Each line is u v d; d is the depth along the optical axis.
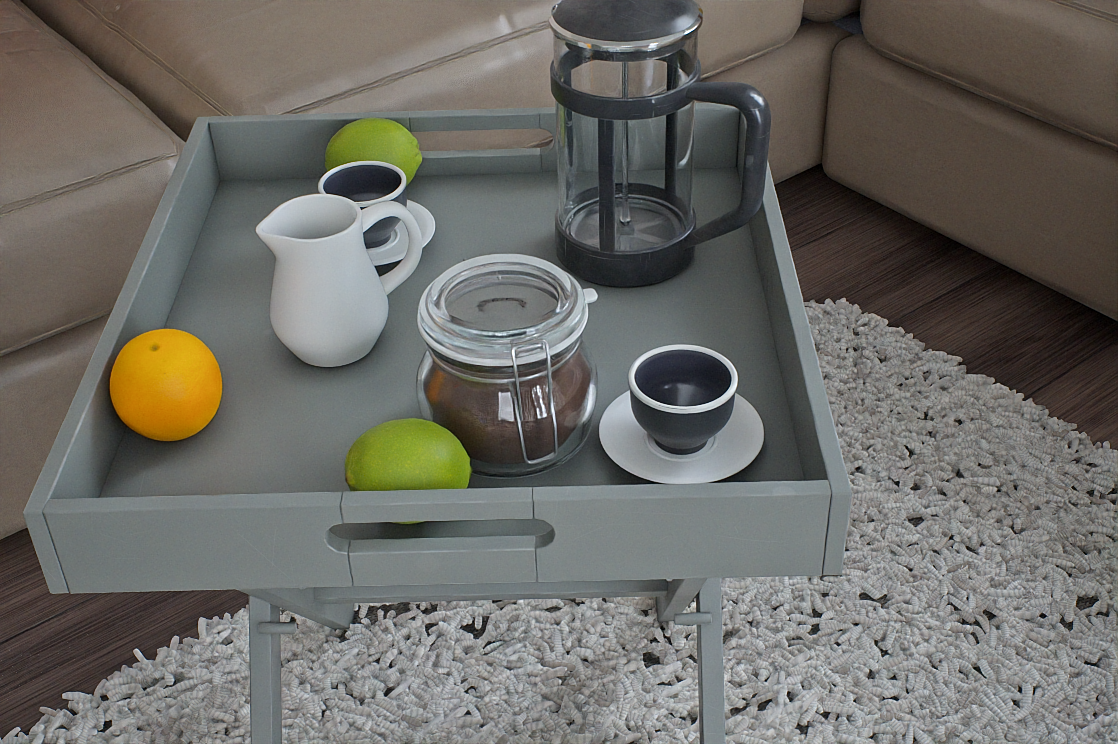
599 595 1.154
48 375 1.307
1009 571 1.343
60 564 0.757
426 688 1.246
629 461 0.809
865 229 1.878
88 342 1.322
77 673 1.302
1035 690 1.226
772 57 1.754
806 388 0.799
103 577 0.762
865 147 1.796
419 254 0.913
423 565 0.757
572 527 0.741
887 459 1.467
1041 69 1.494
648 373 0.830
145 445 0.855
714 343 0.921
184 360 0.819
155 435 0.832
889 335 1.653
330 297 0.873
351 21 1.423
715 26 1.594
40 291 1.223
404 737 1.205
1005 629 1.277
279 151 1.099
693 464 0.812
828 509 0.734
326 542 0.747
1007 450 1.471
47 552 0.751
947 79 1.635
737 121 1.085
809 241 1.859
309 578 0.763
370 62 1.374
